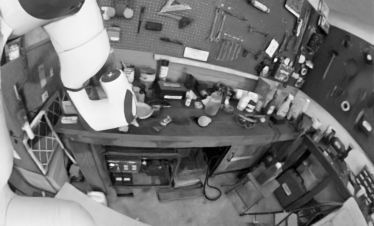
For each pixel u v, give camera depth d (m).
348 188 0.655
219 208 1.341
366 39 0.689
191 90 1.284
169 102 1.090
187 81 1.313
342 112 1.205
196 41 1.211
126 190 1.271
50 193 0.873
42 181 0.755
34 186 0.787
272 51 1.380
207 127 0.953
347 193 0.646
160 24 1.026
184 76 1.391
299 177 1.476
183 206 1.291
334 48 1.251
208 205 1.354
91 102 0.384
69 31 0.160
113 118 0.381
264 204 1.442
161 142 0.846
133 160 1.054
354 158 0.915
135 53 1.150
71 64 0.206
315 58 1.598
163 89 1.057
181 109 1.053
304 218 1.065
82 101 0.325
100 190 1.073
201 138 0.873
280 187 1.527
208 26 1.149
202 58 1.300
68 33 0.162
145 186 1.252
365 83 0.826
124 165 1.051
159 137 0.786
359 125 0.888
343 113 1.176
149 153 0.990
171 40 1.158
